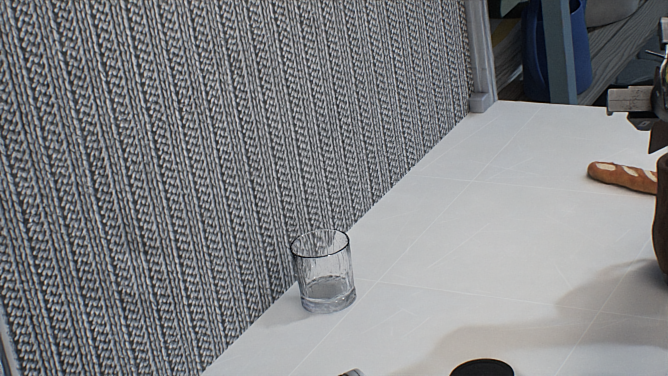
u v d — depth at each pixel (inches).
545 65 152.92
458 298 83.72
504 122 104.30
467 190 95.65
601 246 86.64
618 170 92.83
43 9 67.27
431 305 83.47
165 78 75.52
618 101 68.29
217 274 81.04
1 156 65.75
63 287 70.10
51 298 69.43
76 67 69.56
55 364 70.08
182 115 77.04
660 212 79.61
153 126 75.01
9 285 66.90
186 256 78.41
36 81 67.28
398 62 96.86
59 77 68.60
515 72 161.57
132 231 74.27
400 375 77.58
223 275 81.55
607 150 97.92
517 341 78.87
